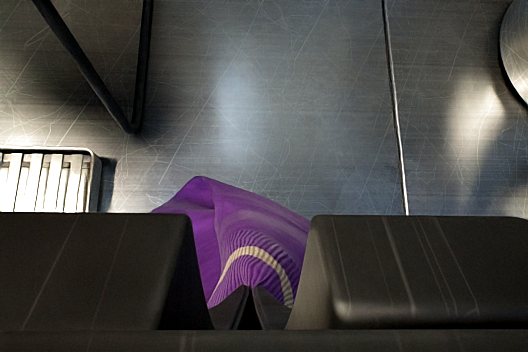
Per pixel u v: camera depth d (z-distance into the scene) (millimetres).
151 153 354
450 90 392
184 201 281
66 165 335
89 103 363
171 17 394
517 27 373
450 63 401
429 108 385
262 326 85
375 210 353
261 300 111
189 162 354
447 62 401
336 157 365
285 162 360
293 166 359
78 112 359
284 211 254
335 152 366
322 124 373
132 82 371
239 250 164
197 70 379
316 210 349
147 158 352
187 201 282
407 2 418
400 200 357
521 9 373
